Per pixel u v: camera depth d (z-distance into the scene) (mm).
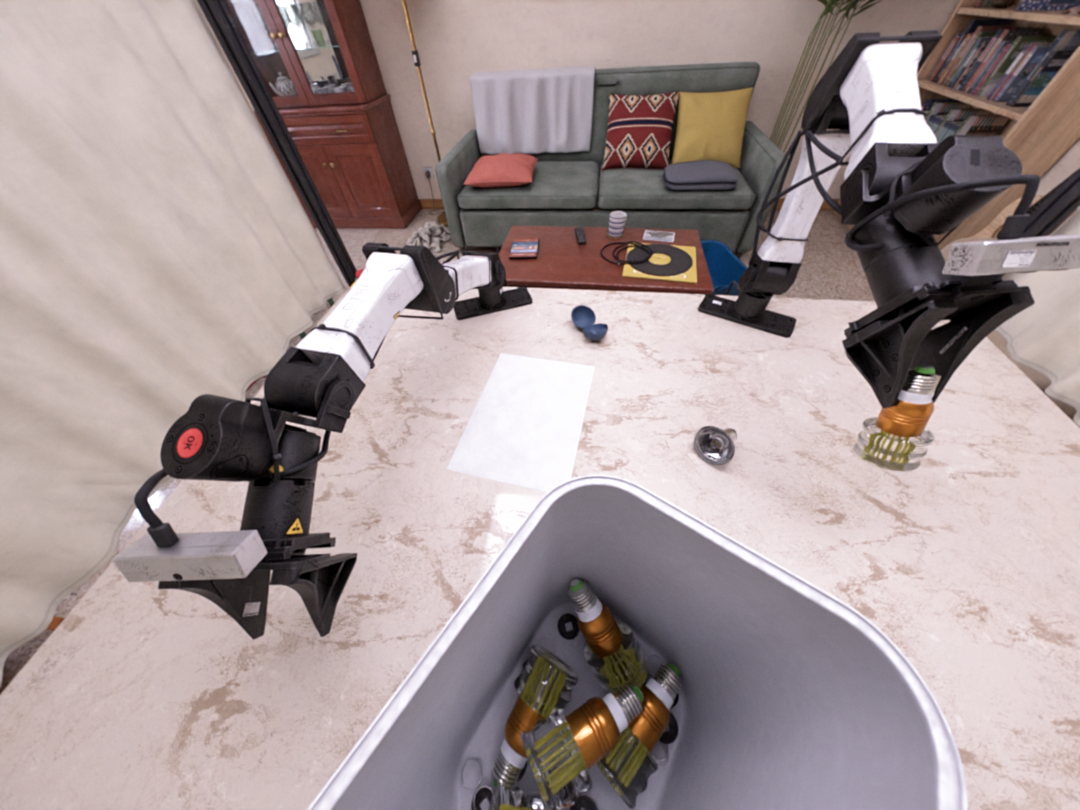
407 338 800
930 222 317
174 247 555
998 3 1669
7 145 399
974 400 597
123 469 531
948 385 621
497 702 372
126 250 513
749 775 229
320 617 334
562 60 2305
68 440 469
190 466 259
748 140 2202
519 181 2142
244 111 646
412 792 245
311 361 387
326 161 2636
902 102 391
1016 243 259
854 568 443
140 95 499
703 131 2153
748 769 233
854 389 628
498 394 672
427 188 3091
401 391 693
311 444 351
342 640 427
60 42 425
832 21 1993
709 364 690
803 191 567
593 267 1563
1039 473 507
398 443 612
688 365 692
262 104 645
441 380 706
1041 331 617
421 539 501
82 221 466
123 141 491
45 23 412
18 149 406
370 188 2748
